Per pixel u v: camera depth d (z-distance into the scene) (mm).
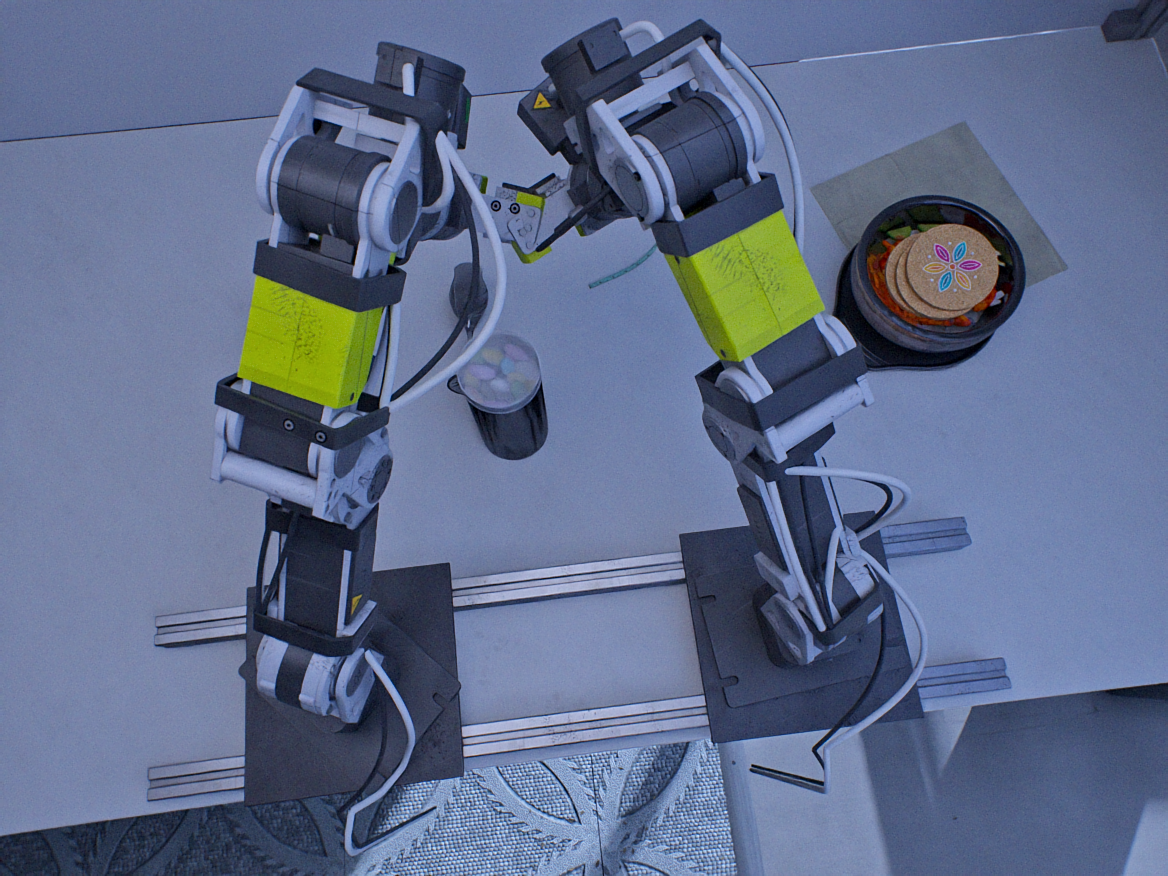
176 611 885
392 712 808
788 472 583
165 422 951
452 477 928
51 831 1535
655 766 1560
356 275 492
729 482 924
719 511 914
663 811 1536
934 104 1079
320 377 505
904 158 1053
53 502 923
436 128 480
